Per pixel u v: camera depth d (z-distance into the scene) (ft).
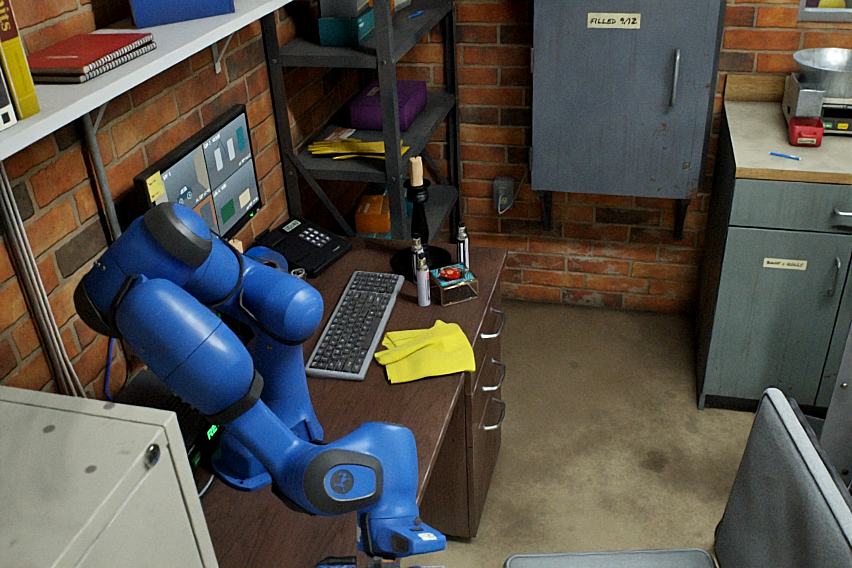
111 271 3.503
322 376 5.757
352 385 5.682
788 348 8.176
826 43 8.474
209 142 5.985
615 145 8.746
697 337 9.750
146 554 2.413
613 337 10.211
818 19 8.654
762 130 8.129
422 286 6.444
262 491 4.824
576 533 7.496
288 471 3.701
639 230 10.133
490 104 9.795
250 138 6.622
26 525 2.121
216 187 6.146
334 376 5.736
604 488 7.972
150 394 5.372
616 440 8.564
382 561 3.288
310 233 7.416
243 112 6.458
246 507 4.716
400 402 5.492
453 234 10.731
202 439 5.048
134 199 5.603
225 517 4.655
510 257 10.807
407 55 9.747
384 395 5.567
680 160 8.644
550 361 9.843
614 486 7.988
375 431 3.672
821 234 7.485
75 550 2.079
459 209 10.385
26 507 2.179
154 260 3.482
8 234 4.422
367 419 5.355
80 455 2.356
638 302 10.656
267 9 5.452
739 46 8.722
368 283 6.750
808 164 7.332
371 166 7.795
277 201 7.884
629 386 9.342
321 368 5.762
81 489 2.232
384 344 6.092
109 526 2.220
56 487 2.243
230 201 6.382
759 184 7.400
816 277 7.713
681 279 10.326
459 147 10.066
